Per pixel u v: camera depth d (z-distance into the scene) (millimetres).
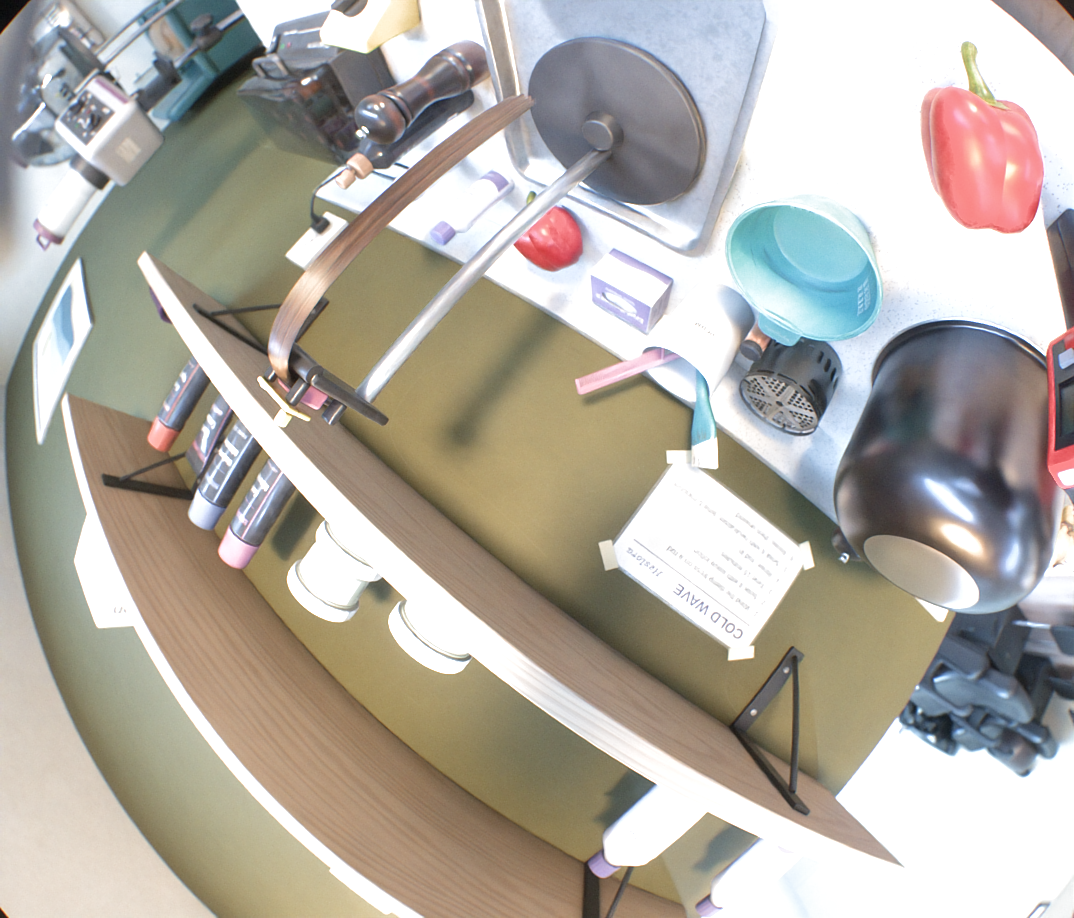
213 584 448
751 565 463
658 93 210
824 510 457
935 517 183
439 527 431
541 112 290
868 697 410
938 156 92
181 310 353
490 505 513
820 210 184
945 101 64
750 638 447
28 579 640
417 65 303
